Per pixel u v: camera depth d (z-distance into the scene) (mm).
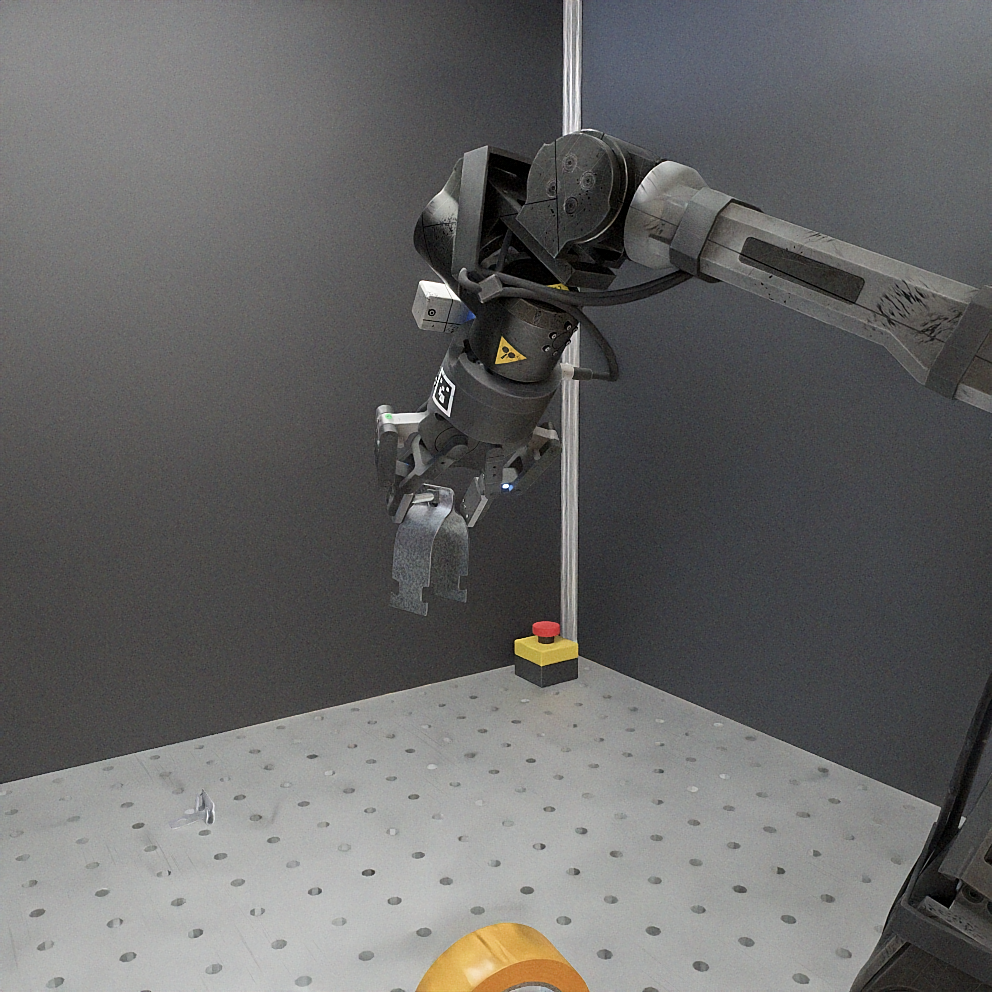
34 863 824
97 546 1007
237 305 1063
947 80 845
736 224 433
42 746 1000
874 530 951
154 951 698
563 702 1209
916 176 879
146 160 988
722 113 1072
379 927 726
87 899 767
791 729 1067
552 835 867
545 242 489
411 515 677
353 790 966
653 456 1223
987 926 400
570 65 1265
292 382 1112
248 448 1091
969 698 880
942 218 861
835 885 781
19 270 932
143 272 1000
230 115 1032
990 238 825
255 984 660
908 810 911
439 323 602
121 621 1032
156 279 1008
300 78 1072
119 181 975
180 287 1024
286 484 1123
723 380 1107
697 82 1100
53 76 928
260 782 981
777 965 677
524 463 656
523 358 533
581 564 1376
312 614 1165
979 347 374
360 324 1153
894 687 948
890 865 811
